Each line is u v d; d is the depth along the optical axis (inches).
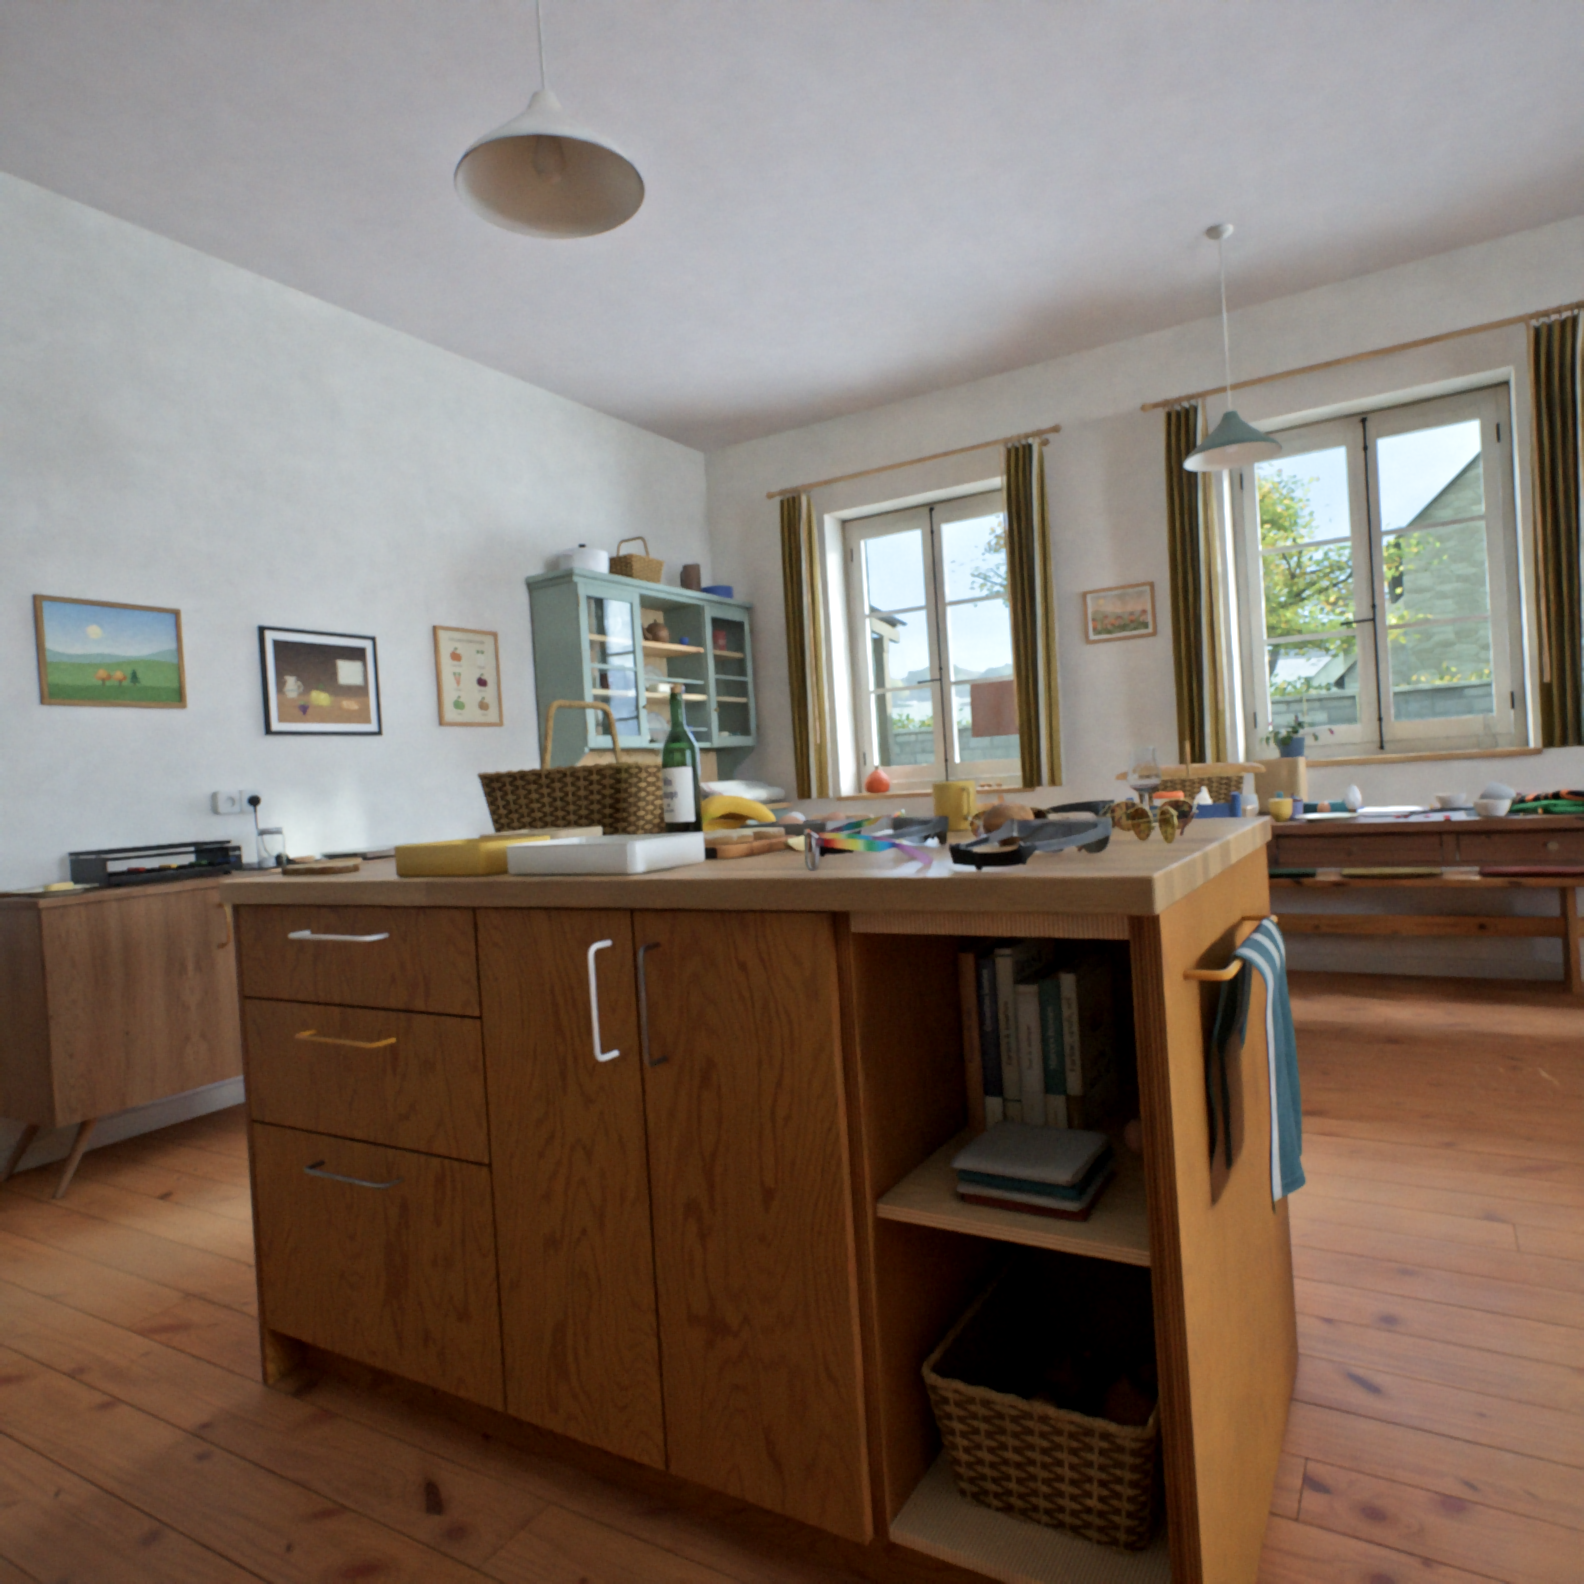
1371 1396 64.69
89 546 133.32
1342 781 183.26
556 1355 59.09
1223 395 190.62
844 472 231.08
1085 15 112.16
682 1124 53.76
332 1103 68.74
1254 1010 60.71
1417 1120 110.61
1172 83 124.40
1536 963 169.64
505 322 175.03
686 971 53.22
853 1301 49.19
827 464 233.19
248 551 151.27
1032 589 205.60
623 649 208.54
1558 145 143.61
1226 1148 50.41
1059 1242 45.31
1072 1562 46.54
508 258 154.40
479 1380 62.46
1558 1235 83.83
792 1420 50.99
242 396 151.76
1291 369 184.78
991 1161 48.71
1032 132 132.01
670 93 120.16
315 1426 68.55
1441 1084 121.58
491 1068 60.88
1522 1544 52.45
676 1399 54.70
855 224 151.02
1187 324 193.30
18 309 128.06
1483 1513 54.63
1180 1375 41.39
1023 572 206.23
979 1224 47.20
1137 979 42.35
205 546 145.97
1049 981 56.42
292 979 70.44
